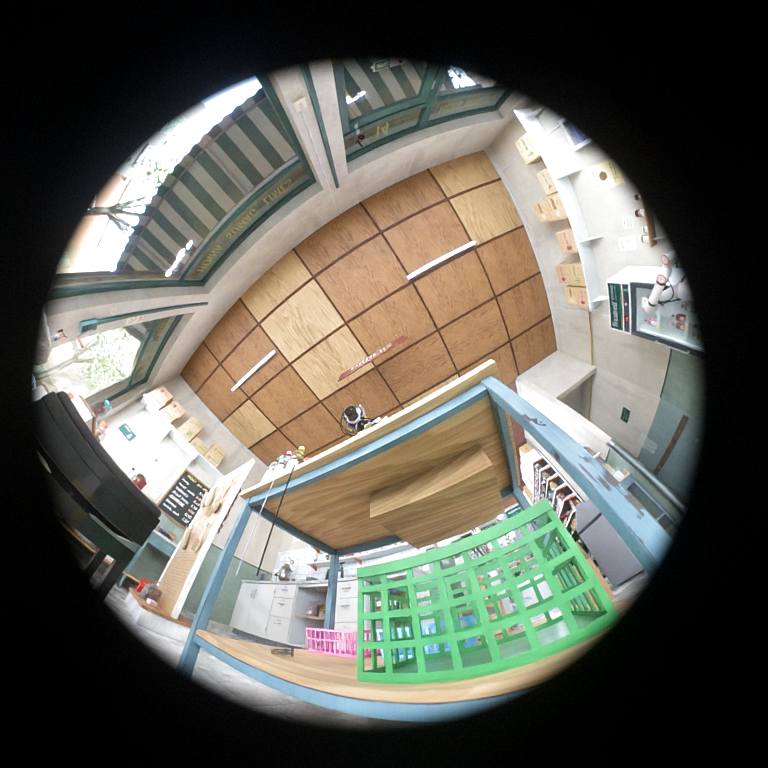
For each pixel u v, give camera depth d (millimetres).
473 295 2731
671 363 902
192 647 208
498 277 2576
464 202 2068
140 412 2184
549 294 2586
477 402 567
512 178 1660
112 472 325
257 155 1370
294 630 1390
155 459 2140
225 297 2288
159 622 388
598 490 167
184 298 1542
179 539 1851
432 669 163
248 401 3507
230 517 2838
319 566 2547
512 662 95
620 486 145
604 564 733
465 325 2955
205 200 1548
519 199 1858
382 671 177
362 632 218
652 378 1234
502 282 2609
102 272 668
